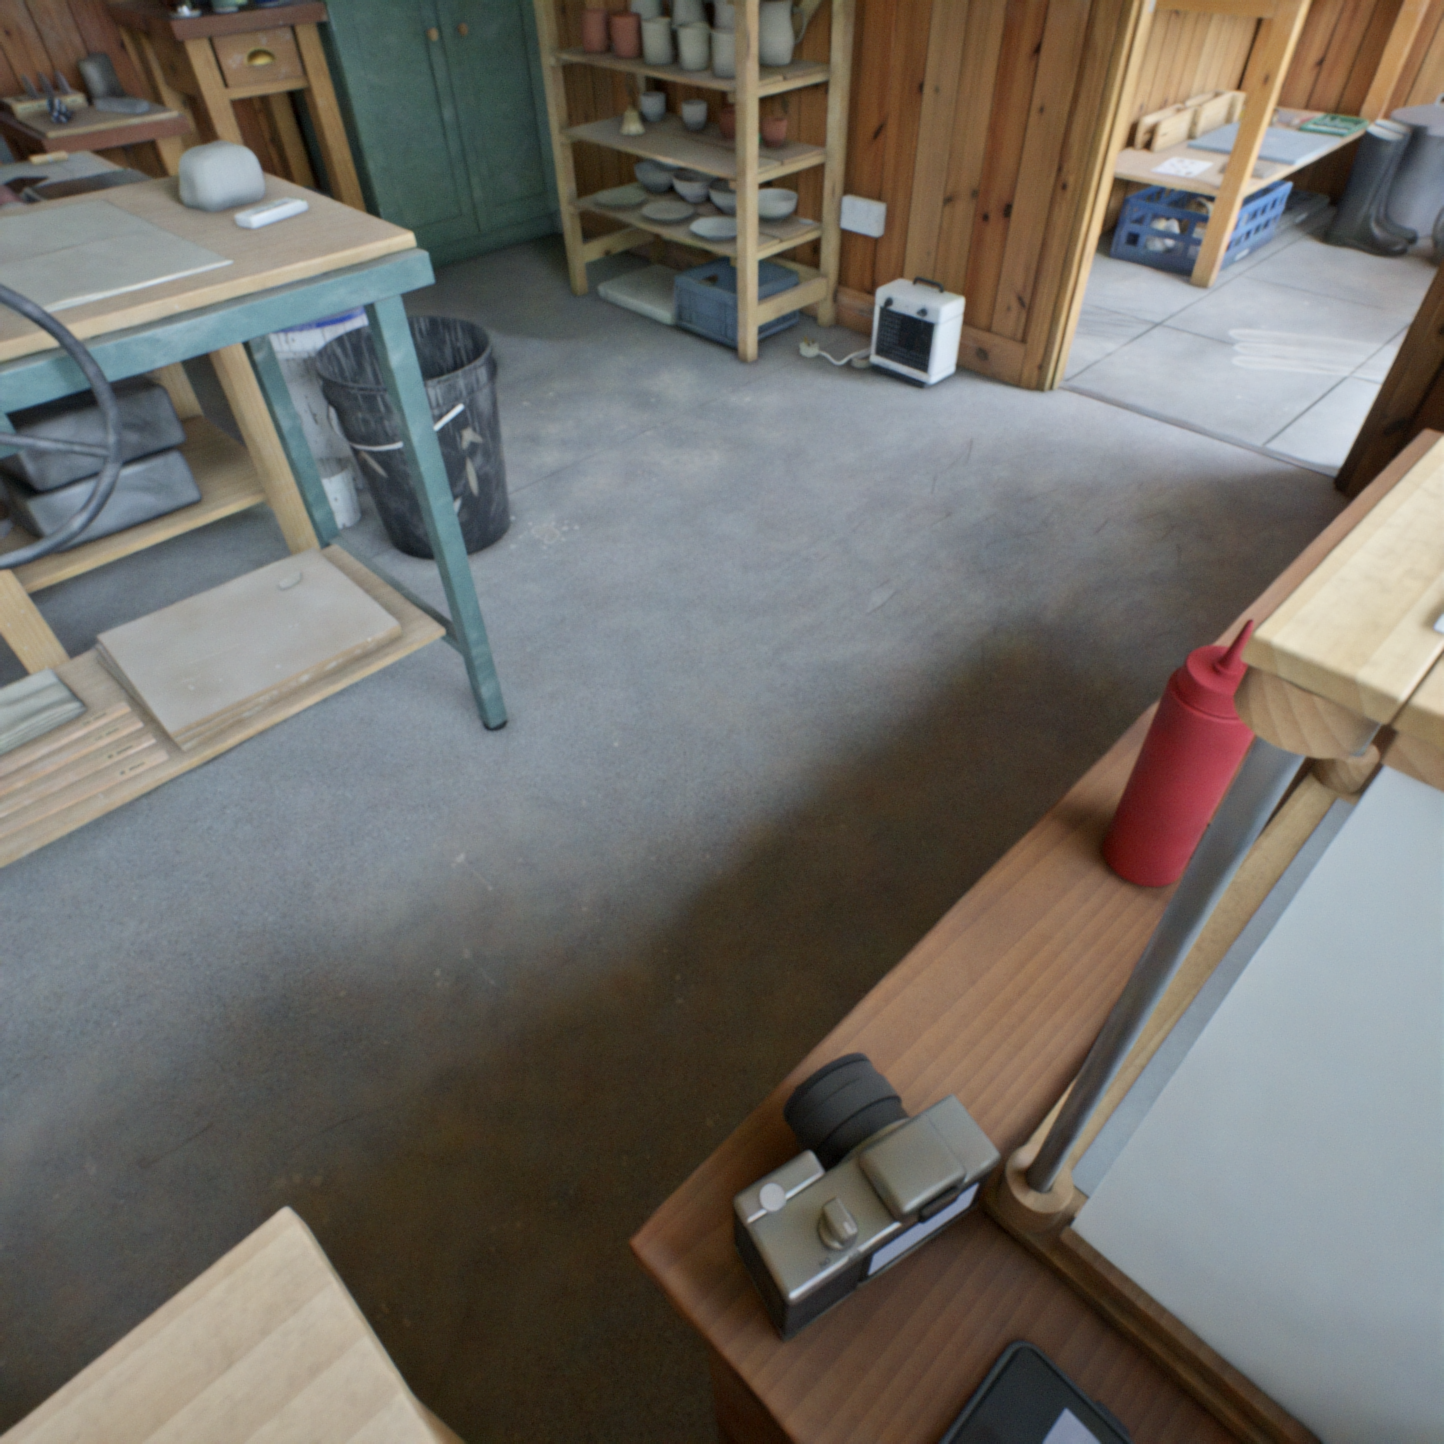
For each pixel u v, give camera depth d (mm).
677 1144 1245
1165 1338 433
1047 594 2096
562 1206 1193
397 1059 1338
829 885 1540
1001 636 1993
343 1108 1289
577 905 1520
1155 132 3504
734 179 2671
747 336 2936
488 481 2167
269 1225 341
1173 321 3170
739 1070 1317
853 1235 405
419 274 1275
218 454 2212
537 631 2033
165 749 1503
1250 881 620
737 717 1829
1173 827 588
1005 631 2005
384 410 1941
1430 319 2079
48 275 1162
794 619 2048
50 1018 1396
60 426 1811
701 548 2252
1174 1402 431
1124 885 634
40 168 1934
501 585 2157
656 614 2069
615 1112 1277
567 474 2515
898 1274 469
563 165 3145
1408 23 3560
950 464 2517
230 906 1532
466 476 2108
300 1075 1324
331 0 2970
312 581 1765
